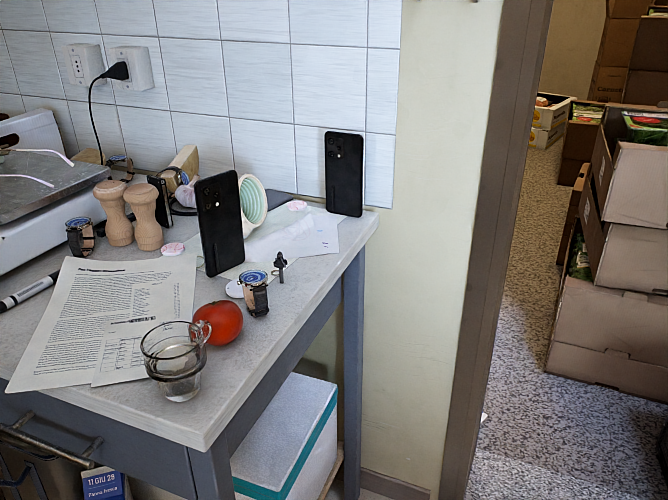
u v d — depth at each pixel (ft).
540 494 4.790
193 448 1.939
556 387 5.953
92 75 3.775
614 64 11.680
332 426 4.060
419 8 2.859
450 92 2.995
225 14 3.312
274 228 3.263
